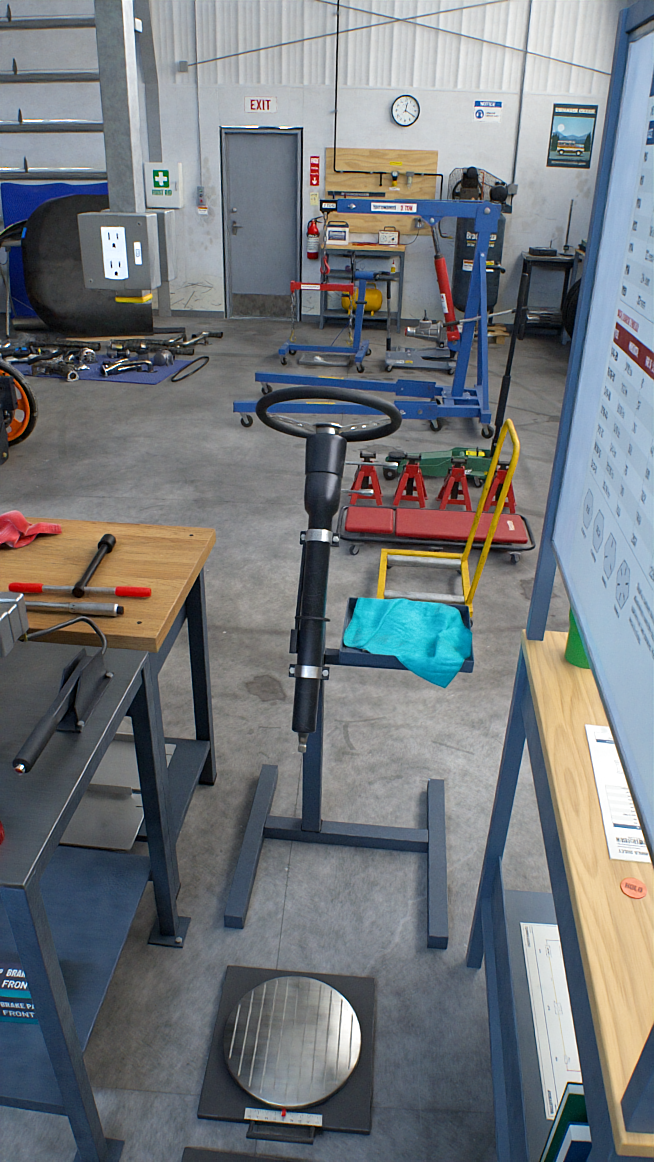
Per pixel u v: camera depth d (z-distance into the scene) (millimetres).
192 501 4460
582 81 7809
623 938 906
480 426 5819
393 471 4781
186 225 8878
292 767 2561
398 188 8461
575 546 1192
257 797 2368
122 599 1790
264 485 4695
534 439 5587
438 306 9027
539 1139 1338
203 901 2089
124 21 1031
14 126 8411
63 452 5133
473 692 2941
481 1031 1783
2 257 9160
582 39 7631
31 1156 1515
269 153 8524
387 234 8459
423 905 2095
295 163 8547
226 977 1871
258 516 4298
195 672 2278
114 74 1063
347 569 3780
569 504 1256
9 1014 1502
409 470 4392
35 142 8523
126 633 1665
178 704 2836
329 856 2238
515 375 7222
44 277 7851
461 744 2679
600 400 1093
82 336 8170
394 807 2413
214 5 7812
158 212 1185
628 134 1012
